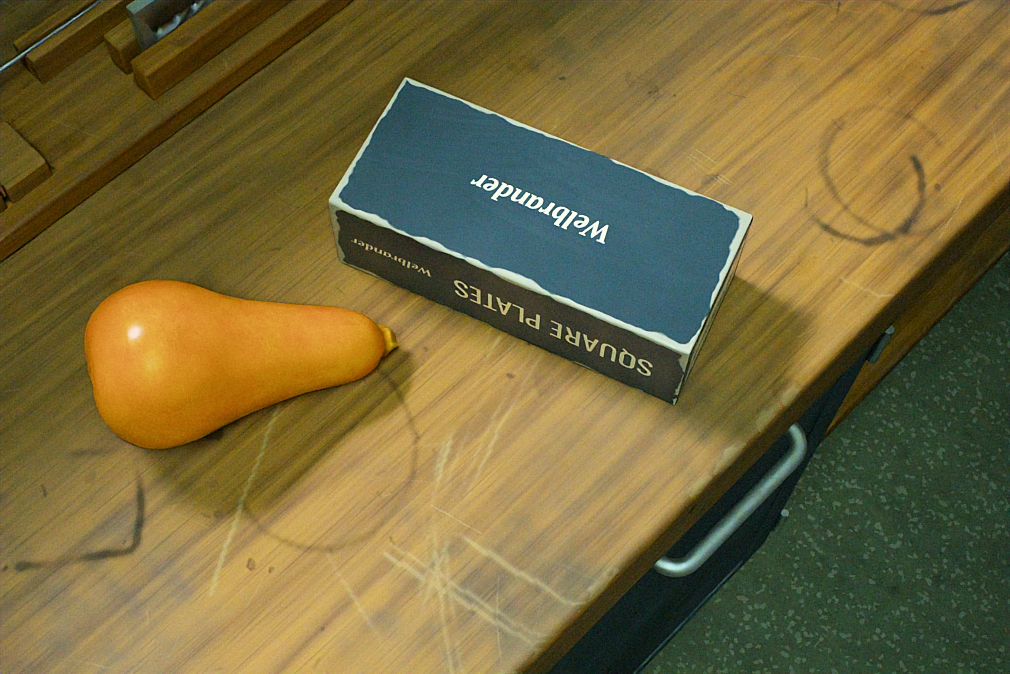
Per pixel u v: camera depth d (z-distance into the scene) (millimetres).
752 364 596
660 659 1341
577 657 860
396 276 602
